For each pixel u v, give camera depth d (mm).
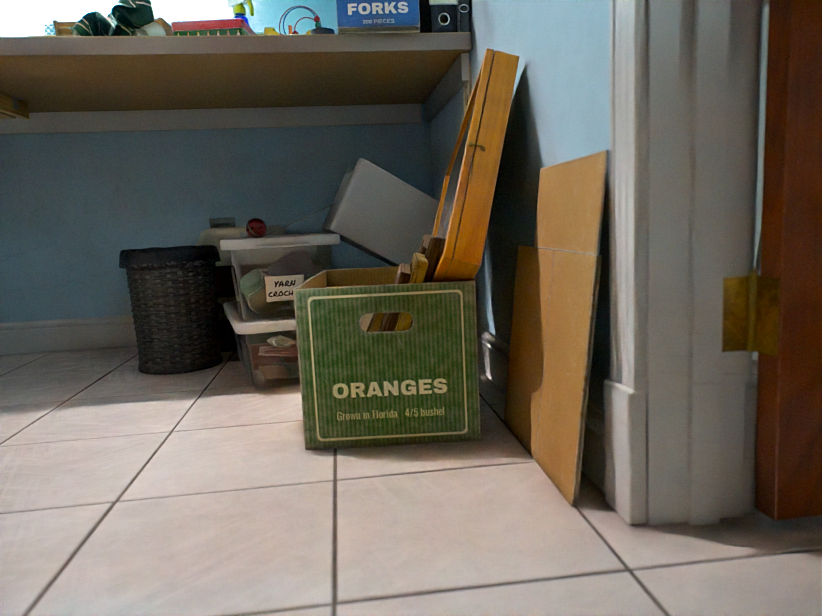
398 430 1073
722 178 710
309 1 2108
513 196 1249
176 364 1705
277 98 1976
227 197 2157
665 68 698
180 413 1334
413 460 1009
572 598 630
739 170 723
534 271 1028
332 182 2192
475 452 1031
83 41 1407
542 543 737
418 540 757
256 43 1449
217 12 2079
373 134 2188
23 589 698
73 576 719
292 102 2050
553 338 923
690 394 745
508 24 1211
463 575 679
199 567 723
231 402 1400
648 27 694
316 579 686
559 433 877
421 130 2206
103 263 2136
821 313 715
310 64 1579
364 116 2154
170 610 644
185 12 2067
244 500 893
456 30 1500
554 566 688
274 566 716
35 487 980
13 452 1146
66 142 2075
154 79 1663
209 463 1041
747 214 731
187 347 1711
